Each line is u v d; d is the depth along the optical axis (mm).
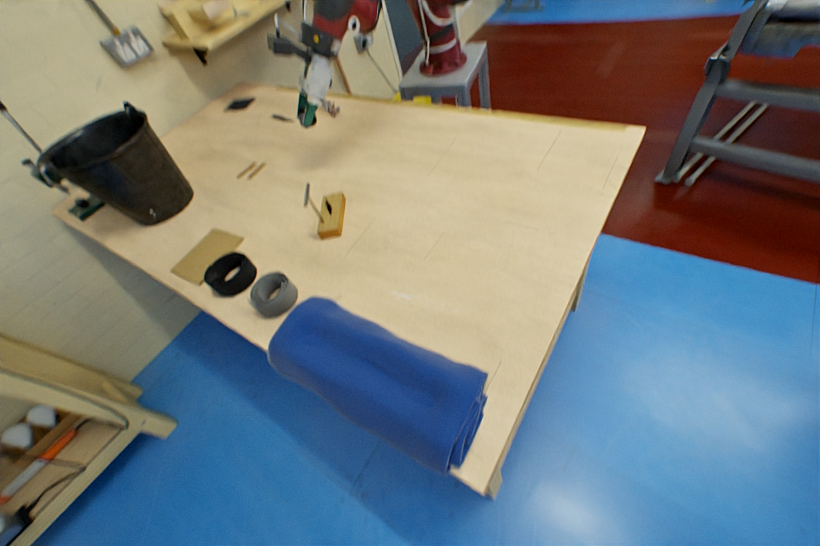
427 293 824
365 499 1360
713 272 1597
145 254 1147
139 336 1899
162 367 1946
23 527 1362
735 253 1629
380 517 1315
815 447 1189
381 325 781
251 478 1497
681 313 1519
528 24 3473
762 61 2373
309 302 807
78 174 1027
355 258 939
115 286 1740
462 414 588
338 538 1305
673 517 1151
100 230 1287
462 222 933
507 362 689
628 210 1899
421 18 1347
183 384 1851
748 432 1240
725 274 1581
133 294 1813
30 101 1361
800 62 2285
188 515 1468
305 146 1336
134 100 1585
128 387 1807
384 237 962
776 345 1378
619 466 1253
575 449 1309
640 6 3176
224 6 1451
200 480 1540
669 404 1332
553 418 1385
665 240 1744
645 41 2833
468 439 588
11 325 1506
